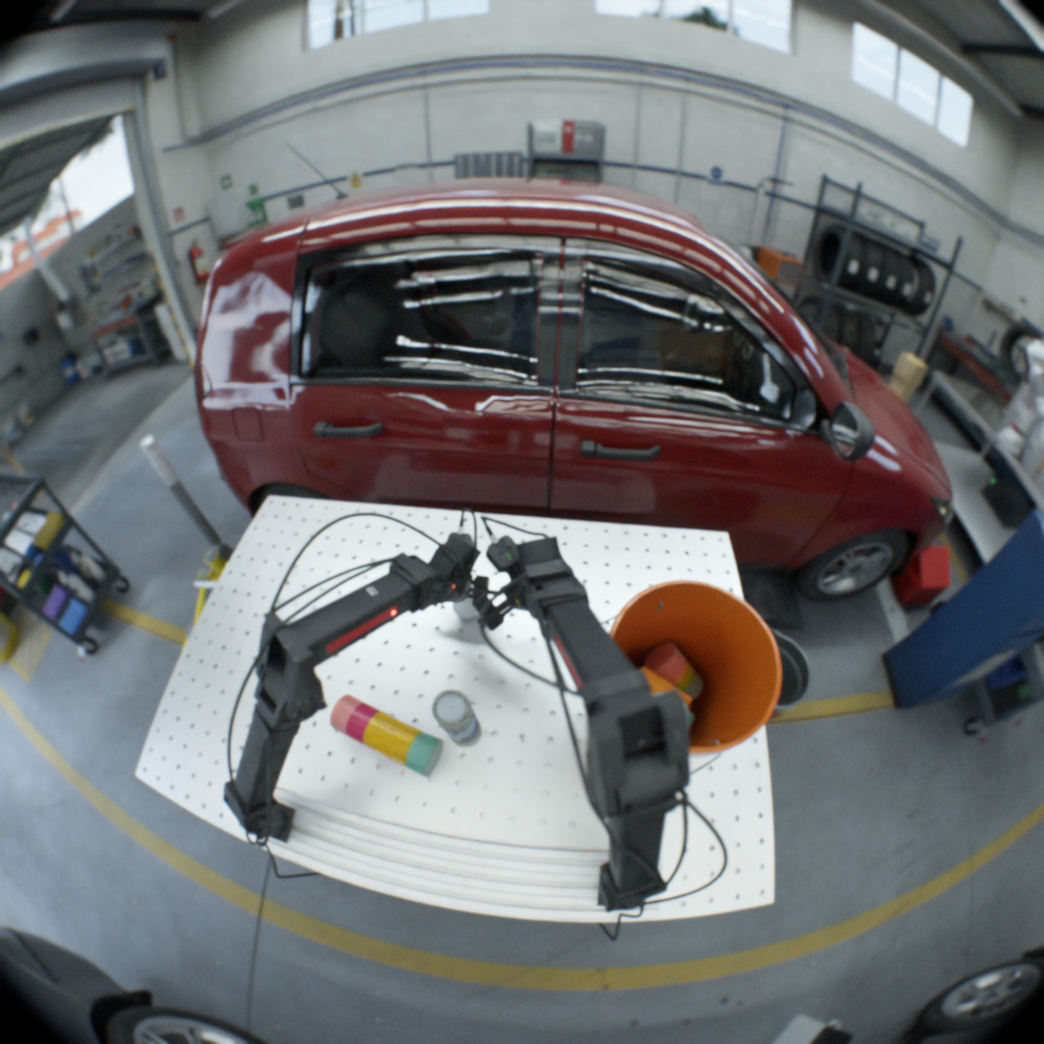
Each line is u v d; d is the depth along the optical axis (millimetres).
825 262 2898
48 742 941
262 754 399
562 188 981
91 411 3254
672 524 1340
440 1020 606
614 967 759
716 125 2262
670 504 1263
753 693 522
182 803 509
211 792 542
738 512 1258
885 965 476
